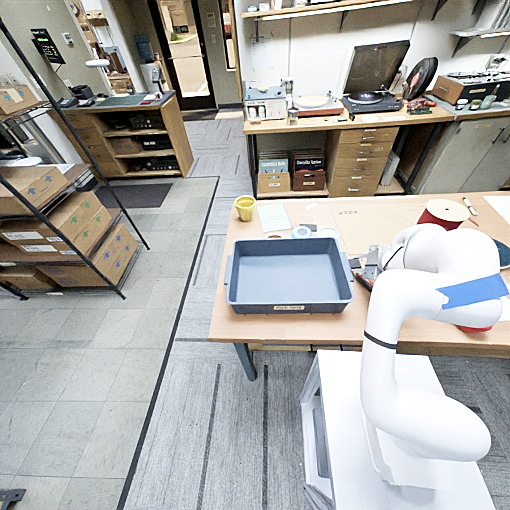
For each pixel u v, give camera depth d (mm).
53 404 1392
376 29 1983
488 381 1315
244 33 2026
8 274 1741
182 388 1390
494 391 1283
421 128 2376
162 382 1422
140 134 2743
